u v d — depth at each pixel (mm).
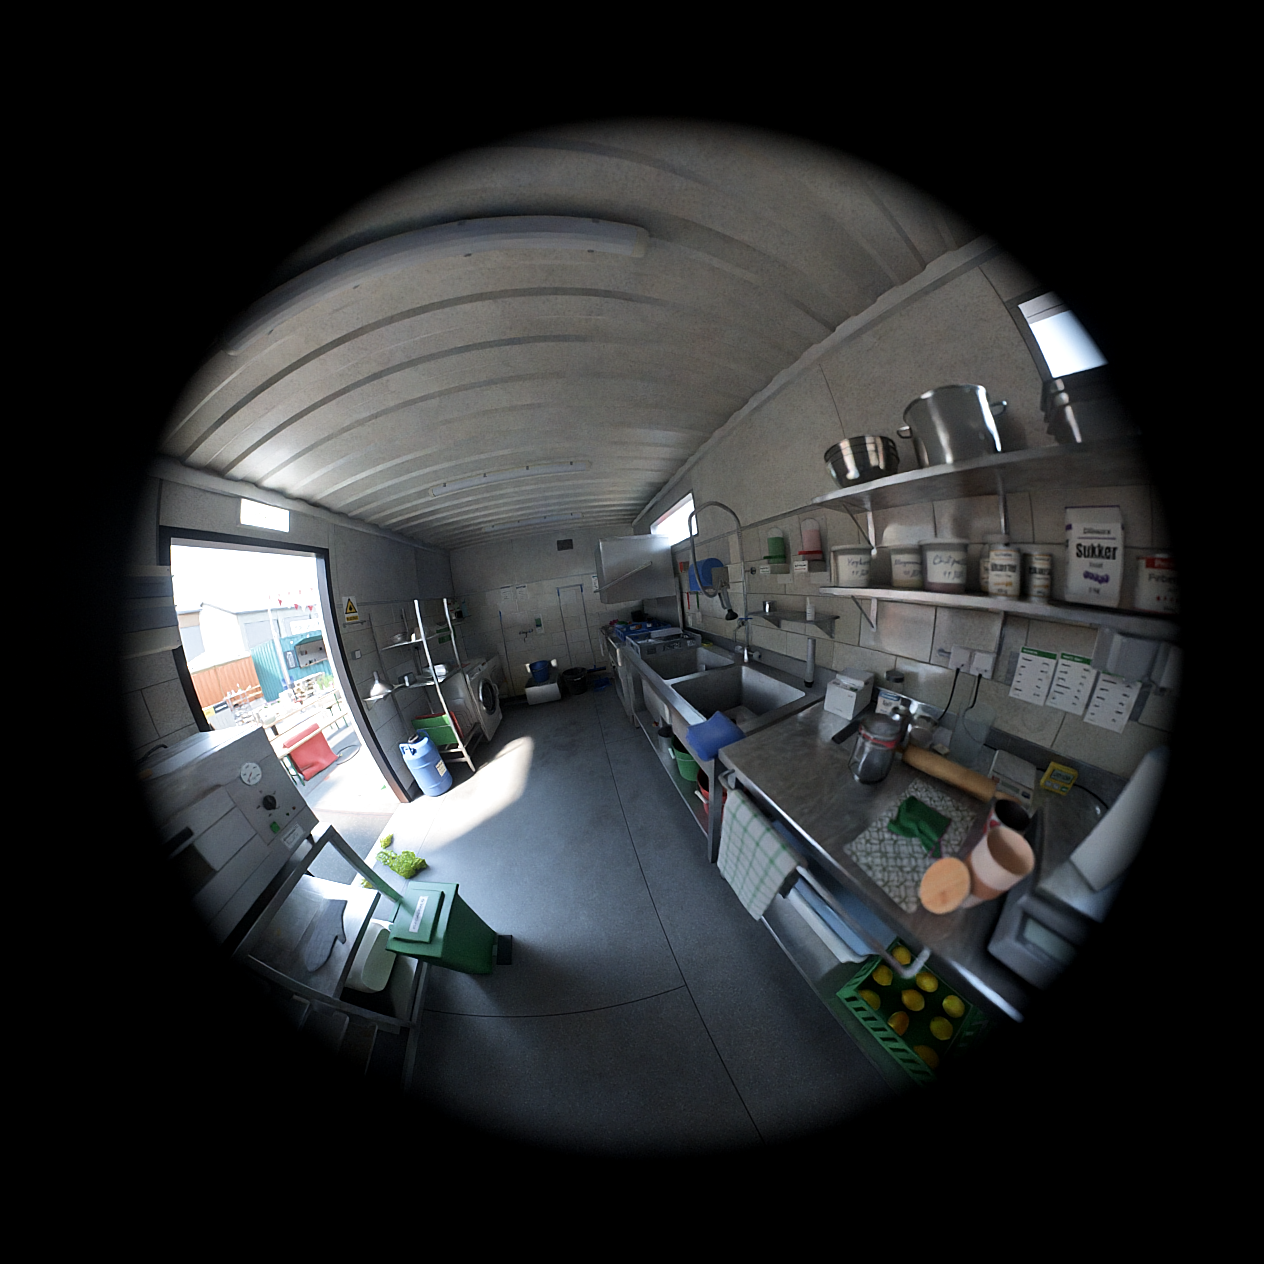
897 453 404
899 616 618
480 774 1728
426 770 1337
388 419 487
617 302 355
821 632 986
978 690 357
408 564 1861
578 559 3458
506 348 444
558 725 2581
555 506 2393
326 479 526
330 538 814
